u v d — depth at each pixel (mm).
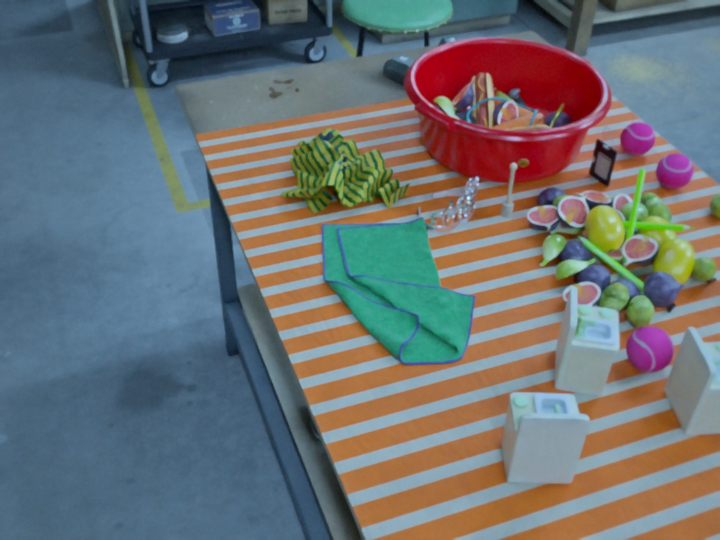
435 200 1582
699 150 3225
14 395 2251
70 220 2827
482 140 1542
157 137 3225
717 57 3815
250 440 2153
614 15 3746
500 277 1419
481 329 1325
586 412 1202
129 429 2172
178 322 2470
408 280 1402
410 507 1079
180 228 2805
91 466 2084
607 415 1199
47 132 3238
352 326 1325
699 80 3646
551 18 4097
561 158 1596
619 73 3681
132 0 3651
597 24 4055
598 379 1205
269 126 1770
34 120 3302
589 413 1201
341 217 1537
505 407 1206
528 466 1086
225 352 2383
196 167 3077
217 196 2026
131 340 2412
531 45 1771
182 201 2919
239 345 2129
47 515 1978
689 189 1624
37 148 3153
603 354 1173
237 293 2243
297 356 1274
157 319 2478
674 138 3287
